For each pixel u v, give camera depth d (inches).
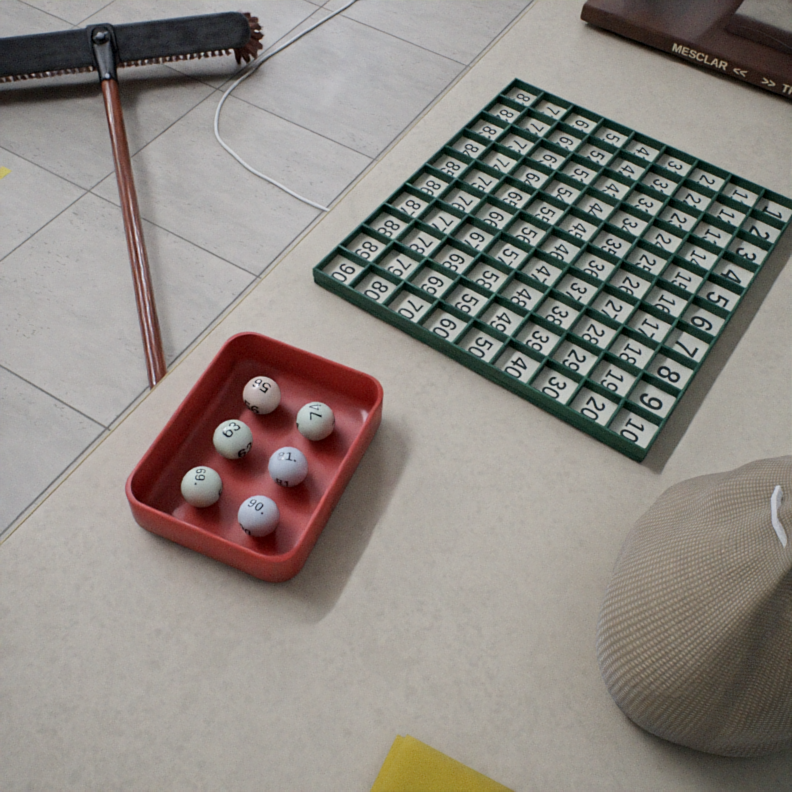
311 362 21.80
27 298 64.84
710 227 26.55
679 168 28.03
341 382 21.91
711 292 25.00
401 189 26.34
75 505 20.22
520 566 20.05
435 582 19.69
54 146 74.49
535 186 27.11
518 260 25.25
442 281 24.59
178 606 19.00
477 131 28.46
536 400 22.49
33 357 61.82
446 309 23.85
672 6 32.37
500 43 31.79
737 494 16.10
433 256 24.97
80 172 72.87
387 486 21.02
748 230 26.58
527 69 30.99
